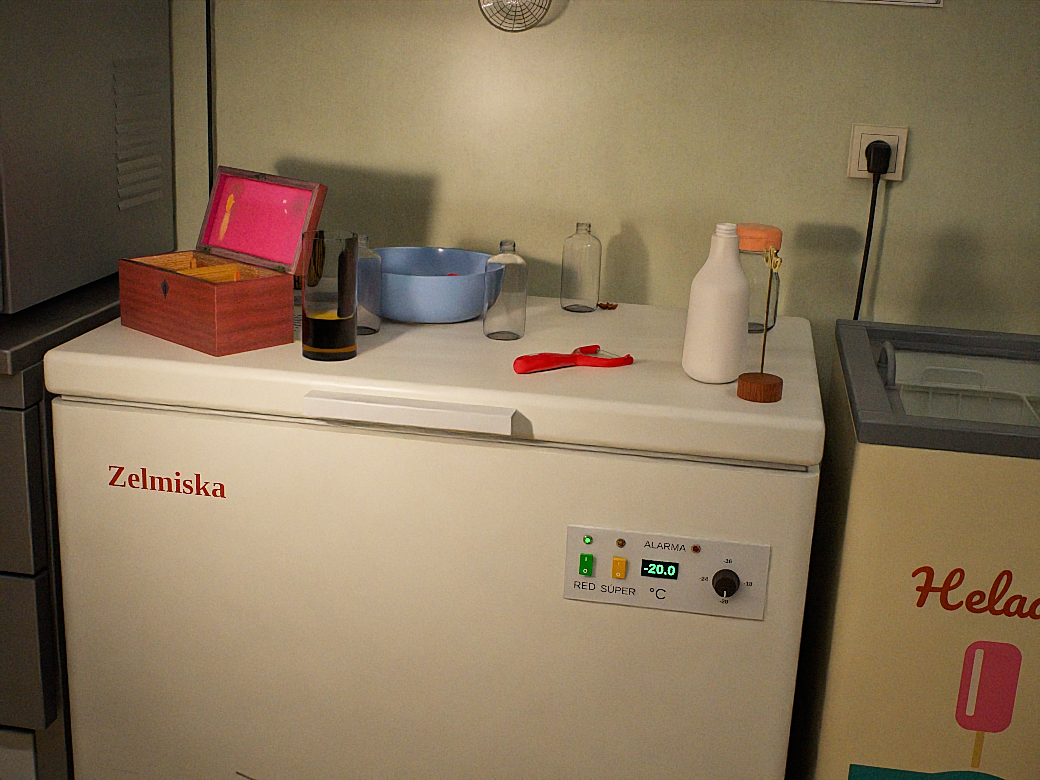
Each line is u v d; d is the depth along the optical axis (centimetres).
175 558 178.7
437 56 220.5
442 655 175.5
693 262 222.2
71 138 194.9
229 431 172.3
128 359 172.4
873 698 169.4
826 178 214.8
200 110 230.0
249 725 183.6
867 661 168.2
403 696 178.2
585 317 206.0
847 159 213.5
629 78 216.1
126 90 209.9
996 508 160.3
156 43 219.5
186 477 175.2
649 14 212.9
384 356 178.4
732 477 162.2
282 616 178.1
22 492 182.6
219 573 178.1
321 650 178.5
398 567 173.2
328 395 166.1
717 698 170.3
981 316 216.3
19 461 181.4
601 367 177.7
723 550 164.5
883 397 170.2
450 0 217.7
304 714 181.6
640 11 213.0
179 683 183.8
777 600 165.4
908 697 168.6
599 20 214.5
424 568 172.6
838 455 186.6
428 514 170.5
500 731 177.0
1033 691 165.5
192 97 229.6
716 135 216.1
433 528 170.9
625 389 167.9
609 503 165.9
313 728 181.9
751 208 218.2
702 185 218.6
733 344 170.2
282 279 179.4
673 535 165.3
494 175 224.1
